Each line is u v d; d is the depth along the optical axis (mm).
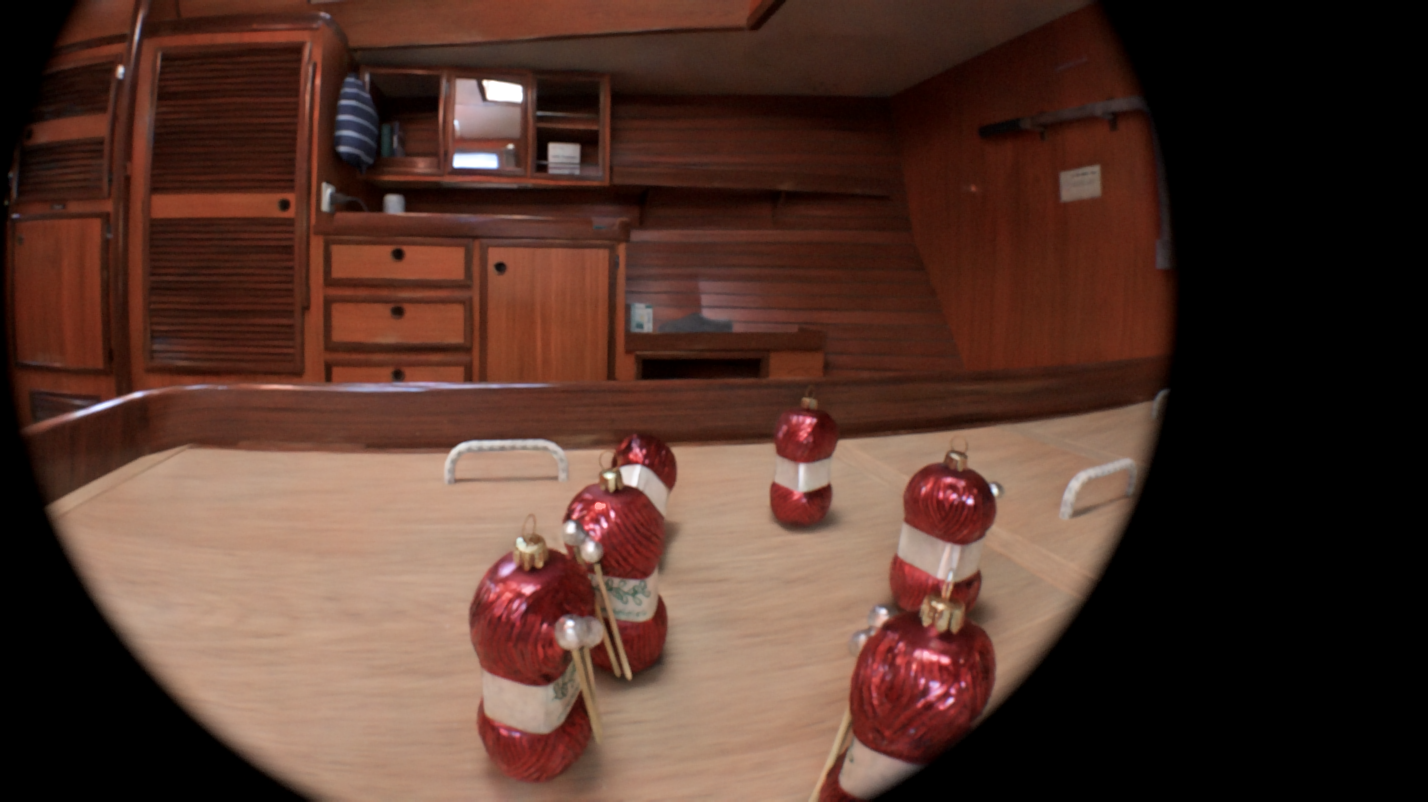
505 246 1468
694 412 640
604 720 212
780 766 181
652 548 235
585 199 2042
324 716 202
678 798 169
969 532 249
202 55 1395
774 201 1936
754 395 648
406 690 225
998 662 221
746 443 611
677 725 209
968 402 688
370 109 1582
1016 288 1422
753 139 2021
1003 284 1470
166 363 1403
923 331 1701
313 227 1404
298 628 263
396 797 163
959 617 134
